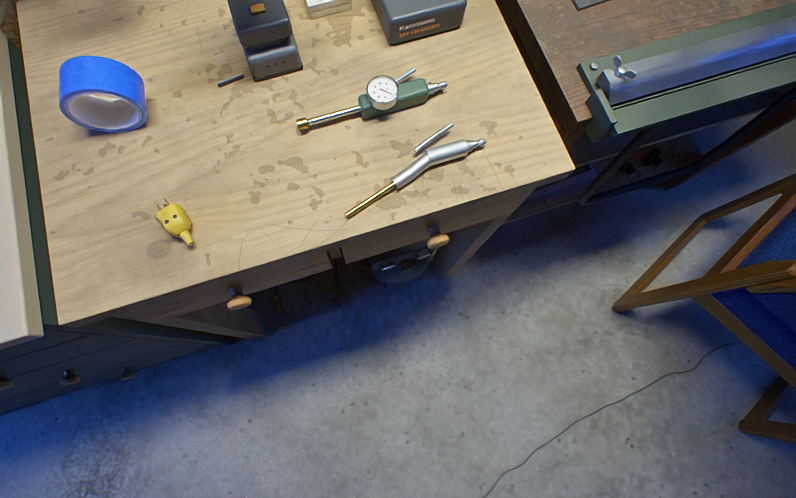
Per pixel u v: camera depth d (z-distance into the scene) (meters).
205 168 0.583
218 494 1.269
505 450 1.305
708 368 1.371
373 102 0.566
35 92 0.612
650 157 1.340
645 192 1.526
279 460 1.294
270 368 1.362
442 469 1.290
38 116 0.602
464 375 1.361
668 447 1.310
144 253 0.552
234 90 0.615
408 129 0.601
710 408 1.340
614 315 1.413
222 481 1.278
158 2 0.654
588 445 1.310
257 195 0.574
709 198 1.522
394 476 1.284
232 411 1.329
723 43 0.629
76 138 0.594
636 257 1.464
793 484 1.286
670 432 1.321
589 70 0.649
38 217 0.641
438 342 1.387
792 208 1.044
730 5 0.696
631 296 1.344
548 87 0.685
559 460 1.299
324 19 0.648
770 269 0.853
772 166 1.556
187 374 1.356
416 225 0.621
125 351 0.940
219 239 0.558
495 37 0.641
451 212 0.599
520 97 0.615
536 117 0.607
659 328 1.403
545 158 0.590
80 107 0.562
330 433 1.314
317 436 1.312
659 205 1.514
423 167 0.567
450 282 1.438
